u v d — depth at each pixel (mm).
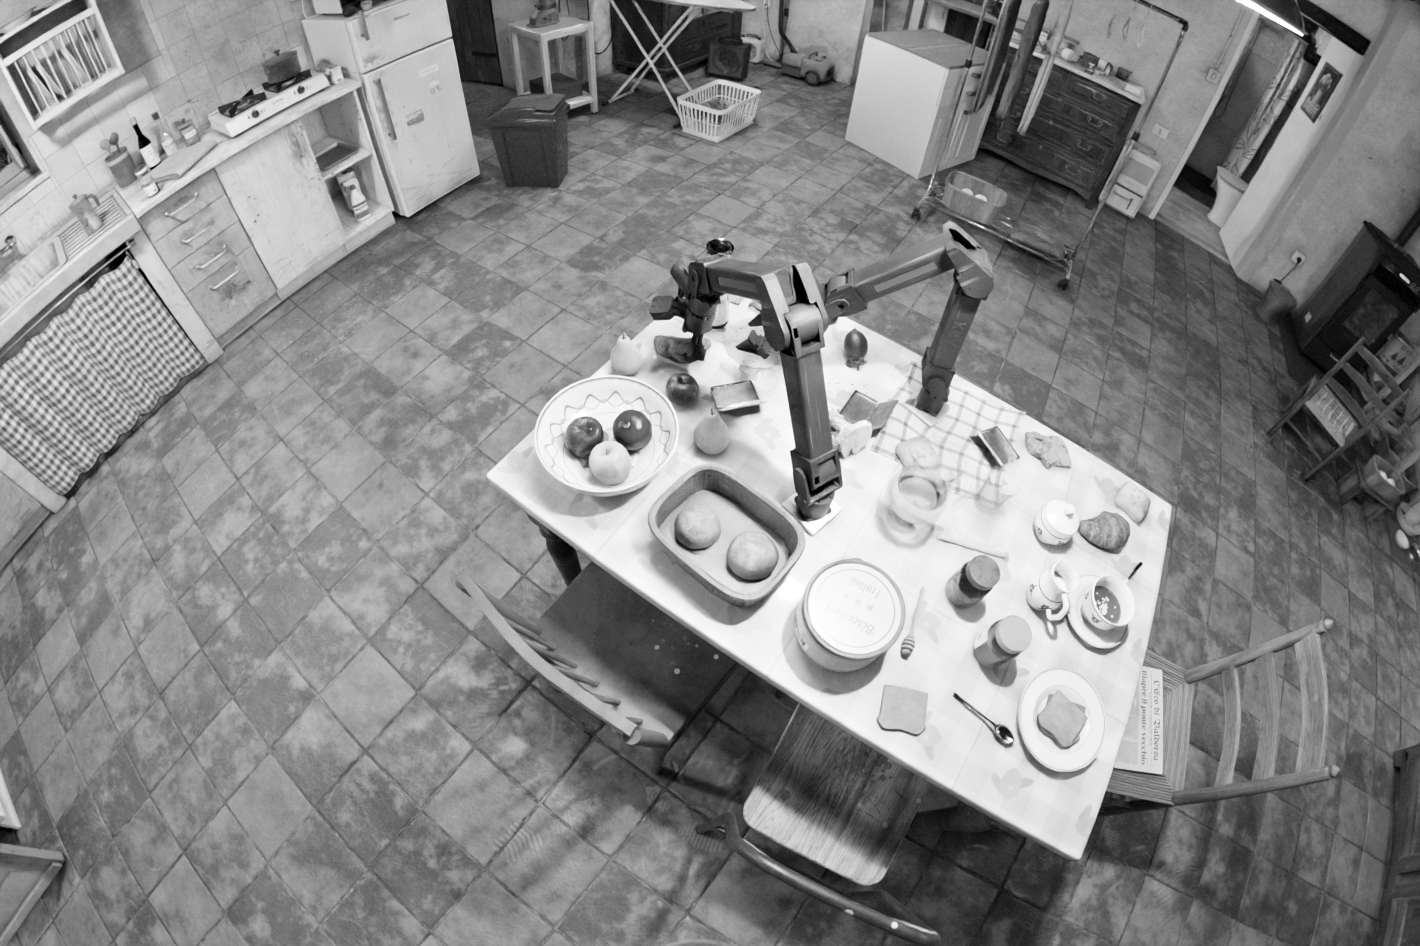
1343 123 1995
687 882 1314
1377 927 903
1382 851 1077
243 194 2016
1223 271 3200
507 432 2112
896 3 5072
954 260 886
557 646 1233
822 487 1034
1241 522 1986
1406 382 2391
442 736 1498
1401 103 1610
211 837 1215
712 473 1067
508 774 1455
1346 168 2147
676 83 4089
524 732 1525
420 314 2471
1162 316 2769
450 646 1653
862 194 3177
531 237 2809
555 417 1125
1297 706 1498
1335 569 1839
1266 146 3462
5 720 1228
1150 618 963
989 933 1205
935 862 1336
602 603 1295
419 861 1288
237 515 1851
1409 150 1729
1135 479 2098
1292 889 1104
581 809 1414
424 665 1613
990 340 2511
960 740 848
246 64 2020
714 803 1440
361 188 2840
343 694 1535
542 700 1582
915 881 1308
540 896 1269
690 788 1462
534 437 1055
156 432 2052
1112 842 1320
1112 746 825
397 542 1839
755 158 3360
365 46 2068
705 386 1251
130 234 1619
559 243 2779
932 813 1218
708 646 1248
